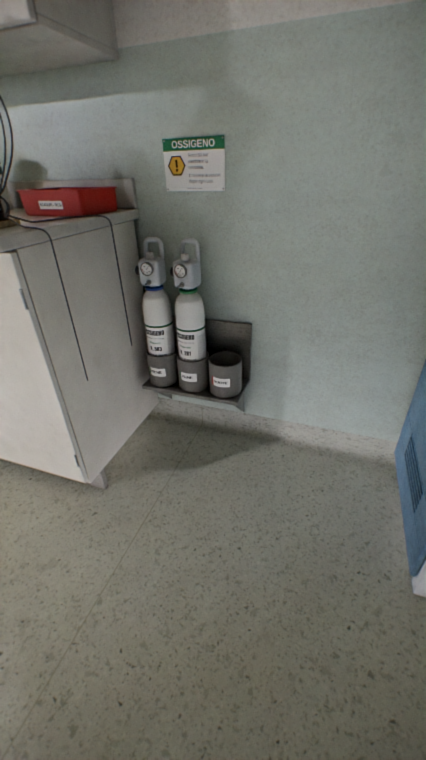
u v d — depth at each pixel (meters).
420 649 0.831
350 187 0.950
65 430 1.031
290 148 0.951
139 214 1.192
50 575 1.010
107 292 1.099
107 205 1.058
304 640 0.854
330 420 1.356
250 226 1.090
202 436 1.516
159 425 1.590
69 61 0.981
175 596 0.951
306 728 0.720
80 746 0.707
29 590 0.975
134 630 0.883
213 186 1.063
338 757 0.684
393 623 0.880
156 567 1.022
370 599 0.930
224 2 0.846
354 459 1.372
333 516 1.153
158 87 0.983
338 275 1.075
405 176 0.898
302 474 1.313
